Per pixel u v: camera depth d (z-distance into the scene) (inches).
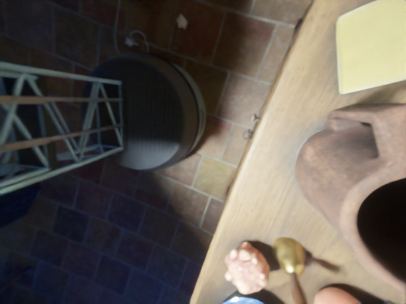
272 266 15.71
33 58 54.47
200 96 42.52
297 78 12.52
